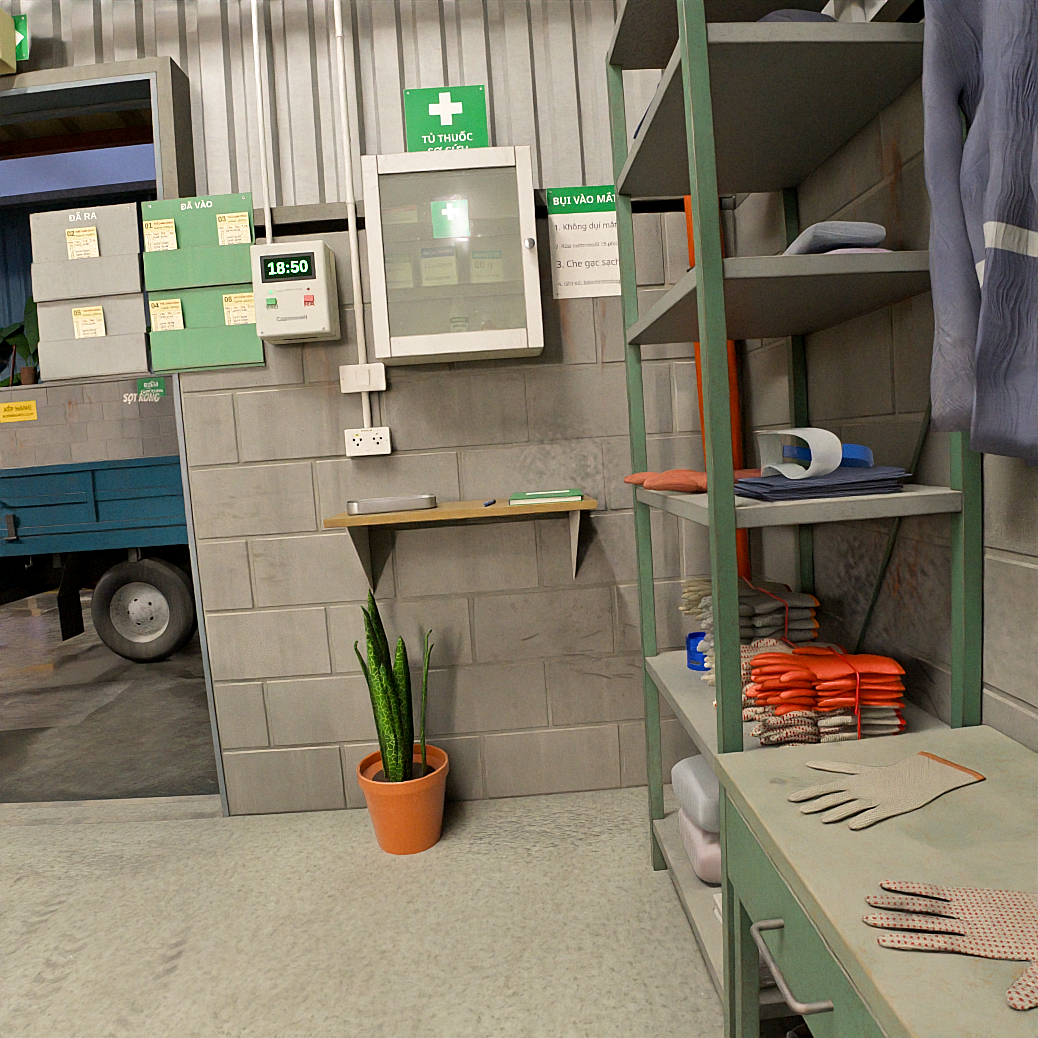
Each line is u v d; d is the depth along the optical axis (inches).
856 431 52.22
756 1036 37.87
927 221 41.10
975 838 27.65
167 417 283.27
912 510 38.06
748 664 45.04
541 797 78.41
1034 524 34.41
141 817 78.31
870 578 51.41
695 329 53.15
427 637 71.09
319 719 77.10
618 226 58.37
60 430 282.10
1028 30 26.90
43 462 282.96
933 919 22.77
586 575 76.85
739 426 71.95
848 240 40.89
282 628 76.11
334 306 71.45
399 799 66.76
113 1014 48.23
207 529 75.00
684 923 55.44
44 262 71.43
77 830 75.71
